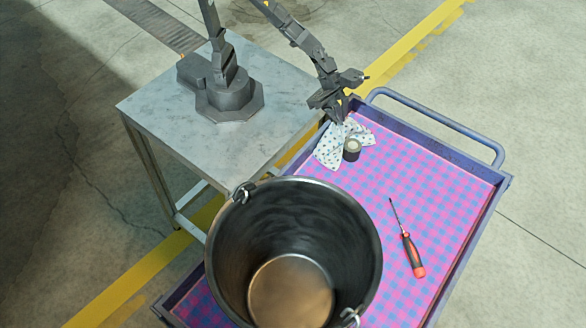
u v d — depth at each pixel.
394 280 0.957
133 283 1.709
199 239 1.682
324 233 0.886
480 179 1.129
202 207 1.926
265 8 0.941
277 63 1.345
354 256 0.814
